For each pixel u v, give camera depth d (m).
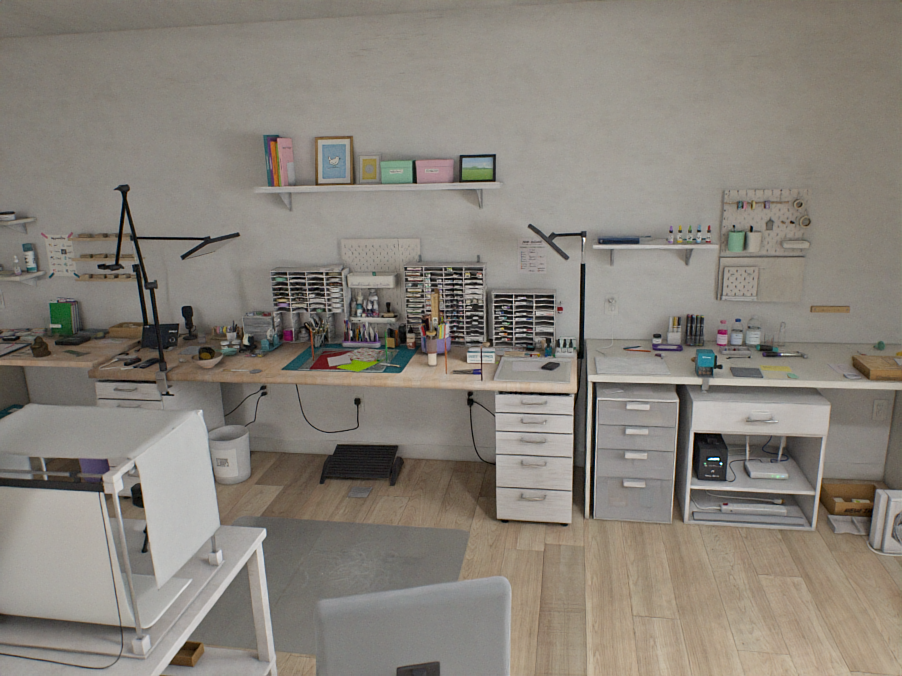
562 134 3.570
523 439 3.296
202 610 1.720
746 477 3.427
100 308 4.290
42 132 4.043
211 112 3.844
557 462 3.299
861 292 3.533
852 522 3.359
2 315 4.421
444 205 3.767
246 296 4.105
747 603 2.831
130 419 1.735
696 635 2.661
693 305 3.689
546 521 3.410
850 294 3.545
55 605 1.599
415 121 3.675
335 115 3.736
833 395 3.693
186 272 4.128
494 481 3.890
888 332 3.563
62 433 1.662
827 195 3.439
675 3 3.326
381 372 3.405
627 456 3.329
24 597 1.605
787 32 3.281
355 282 3.840
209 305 4.161
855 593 2.870
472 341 3.787
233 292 4.112
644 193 3.580
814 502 3.284
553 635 2.686
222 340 4.052
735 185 3.497
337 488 3.868
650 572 3.048
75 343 4.002
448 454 4.152
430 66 3.588
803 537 3.271
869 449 3.738
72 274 4.257
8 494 1.516
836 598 2.844
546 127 3.573
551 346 3.713
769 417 3.191
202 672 2.114
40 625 1.669
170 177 3.986
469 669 1.473
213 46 3.746
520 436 3.295
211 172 3.937
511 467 3.345
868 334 3.582
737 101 3.394
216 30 3.720
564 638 2.668
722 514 3.406
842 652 2.552
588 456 3.395
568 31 3.436
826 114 3.345
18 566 1.577
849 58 3.267
